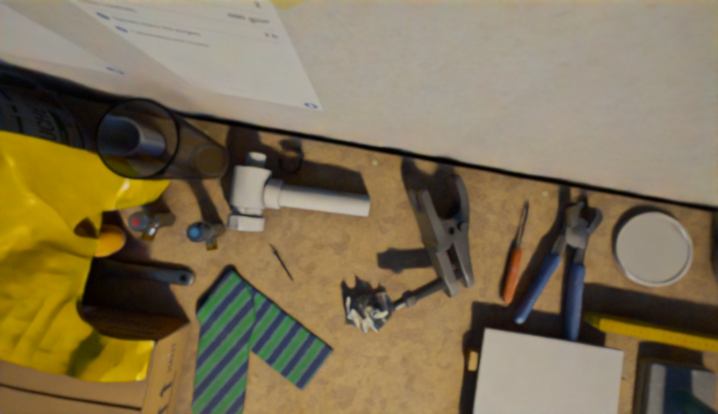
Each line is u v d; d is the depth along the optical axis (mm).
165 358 402
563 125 253
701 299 451
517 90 206
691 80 162
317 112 348
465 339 450
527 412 421
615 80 174
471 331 450
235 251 455
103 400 374
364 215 436
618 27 133
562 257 454
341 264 454
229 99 359
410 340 450
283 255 455
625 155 302
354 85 250
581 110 219
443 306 452
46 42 280
